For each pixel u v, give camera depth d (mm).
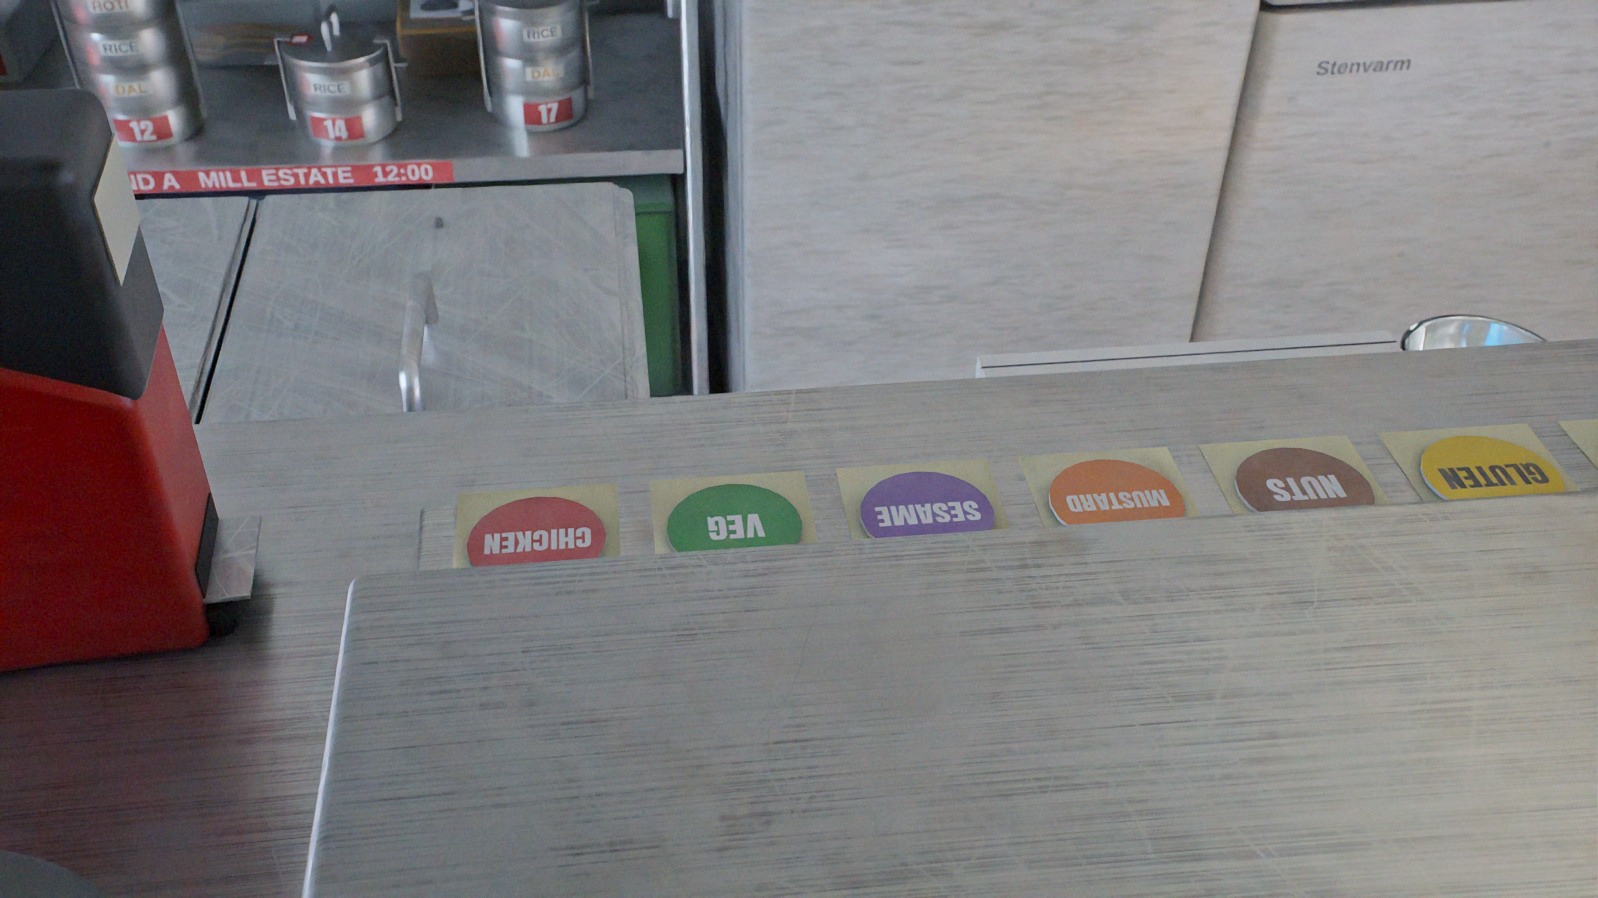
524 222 833
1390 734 257
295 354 736
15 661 378
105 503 355
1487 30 1948
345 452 449
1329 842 240
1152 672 267
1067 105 1914
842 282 2030
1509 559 290
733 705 260
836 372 2116
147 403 352
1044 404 470
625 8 2469
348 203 845
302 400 709
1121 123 1938
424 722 257
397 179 2089
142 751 363
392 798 245
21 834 346
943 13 1824
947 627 275
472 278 790
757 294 2026
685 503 383
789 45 1826
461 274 792
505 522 377
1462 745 256
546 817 242
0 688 378
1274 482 392
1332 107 1985
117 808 351
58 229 317
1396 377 482
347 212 838
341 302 771
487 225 830
